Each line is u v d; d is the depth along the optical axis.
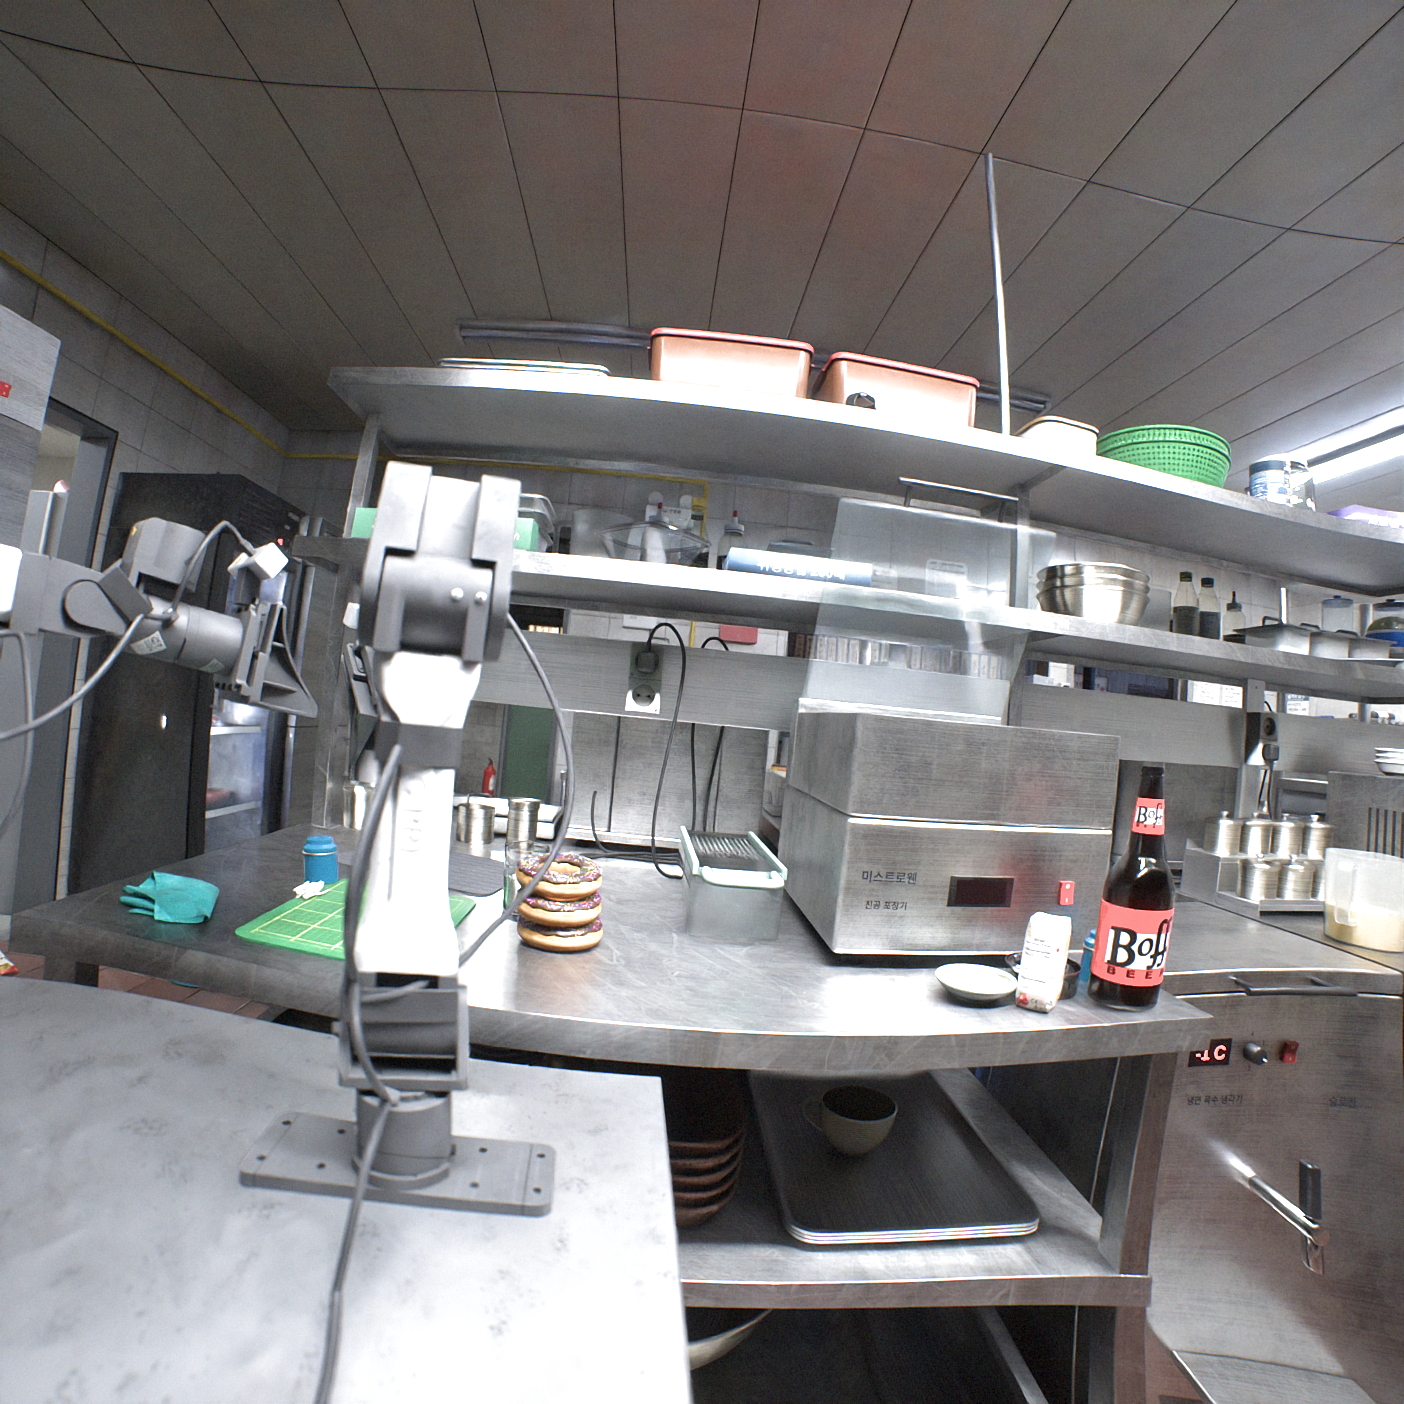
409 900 0.399
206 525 2.431
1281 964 0.827
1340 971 0.815
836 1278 0.644
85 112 1.494
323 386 3.199
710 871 0.894
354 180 1.707
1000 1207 0.748
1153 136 1.308
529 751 8.079
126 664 2.384
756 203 1.786
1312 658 1.210
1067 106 1.272
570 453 1.524
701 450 1.443
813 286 2.183
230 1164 0.363
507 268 2.200
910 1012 0.690
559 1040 0.617
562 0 1.165
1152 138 1.313
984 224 1.714
